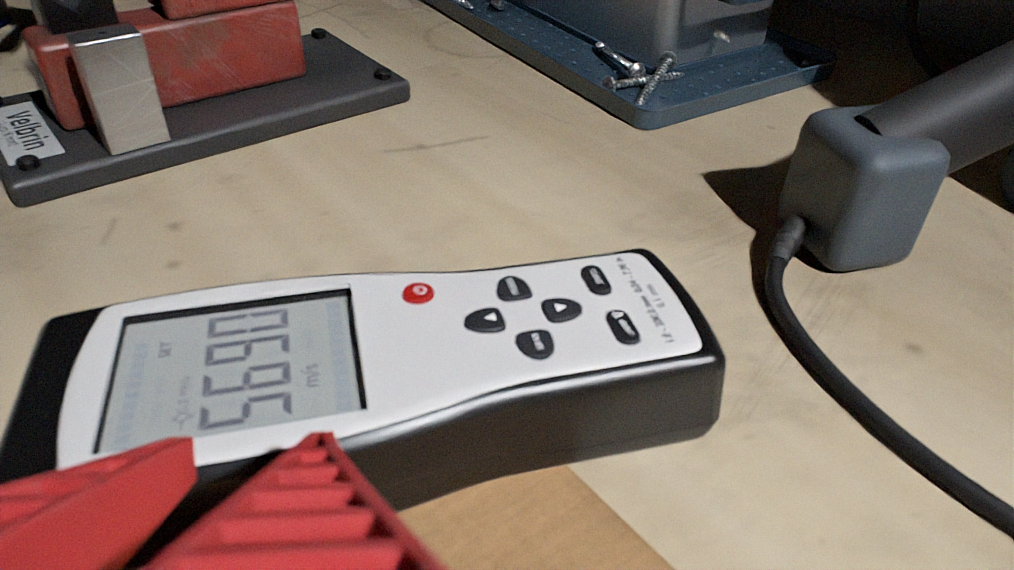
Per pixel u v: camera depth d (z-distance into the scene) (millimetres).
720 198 312
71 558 90
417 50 434
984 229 300
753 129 366
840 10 526
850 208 252
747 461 202
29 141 306
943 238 293
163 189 303
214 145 322
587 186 316
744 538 183
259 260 267
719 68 411
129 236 276
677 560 178
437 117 365
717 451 204
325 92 355
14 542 80
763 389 224
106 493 99
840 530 186
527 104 380
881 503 193
